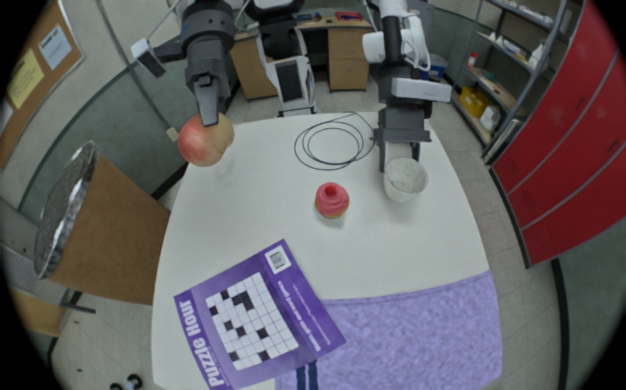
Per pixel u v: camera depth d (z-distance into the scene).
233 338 0.232
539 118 0.644
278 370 0.203
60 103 0.315
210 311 0.256
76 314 0.555
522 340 0.515
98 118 0.599
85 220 0.263
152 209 0.608
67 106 0.368
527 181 0.822
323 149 0.451
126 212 0.440
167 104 0.979
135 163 0.977
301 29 1.284
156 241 0.568
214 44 0.182
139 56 0.140
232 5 0.209
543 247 0.644
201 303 0.263
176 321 0.243
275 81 0.600
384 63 0.292
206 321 0.245
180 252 0.323
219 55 0.190
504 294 0.739
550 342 0.386
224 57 0.226
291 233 0.343
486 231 0.994
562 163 0.514
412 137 0.316
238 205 0.380
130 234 0.440
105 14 0.283
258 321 0.250
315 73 2.219
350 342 0.232
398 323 0.240
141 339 0.659
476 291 0.245
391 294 0.272
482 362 0.165
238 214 0.368
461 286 0.256
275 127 0.508
